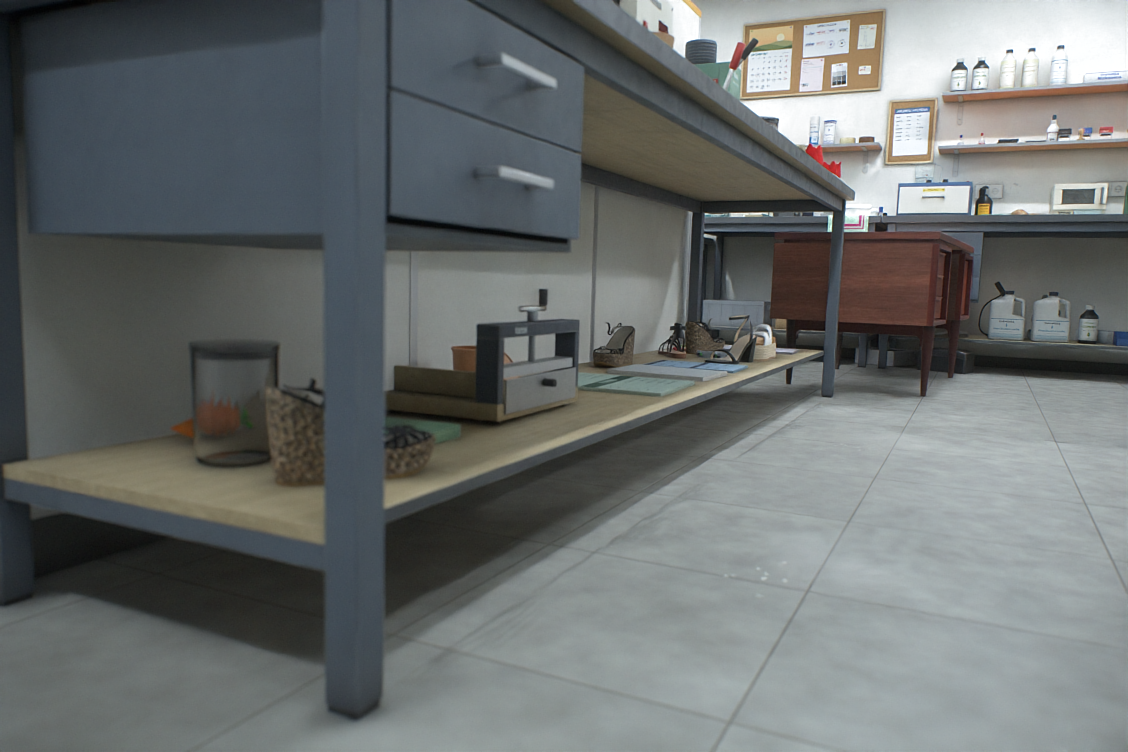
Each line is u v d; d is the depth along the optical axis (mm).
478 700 944
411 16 881
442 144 947
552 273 2723
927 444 2602
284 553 925
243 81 946
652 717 918
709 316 5592
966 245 4367
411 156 899
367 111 831
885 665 1061
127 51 1024
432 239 974
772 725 908
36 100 1108
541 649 1079
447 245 1142
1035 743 887
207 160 981
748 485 1999
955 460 2367
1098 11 4979
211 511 970
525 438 1436
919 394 3857
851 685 1005
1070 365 5196
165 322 1446
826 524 1688
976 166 5333
